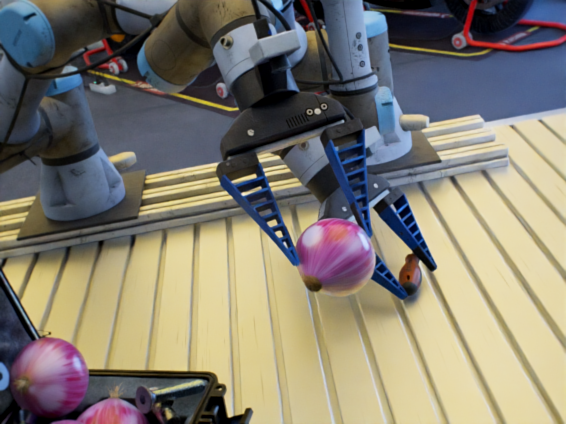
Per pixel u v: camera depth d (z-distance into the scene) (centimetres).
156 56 83.3
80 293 110.1
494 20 474.7
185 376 78.1
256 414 82.0
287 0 104.4
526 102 383.8
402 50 492.4
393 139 124.0
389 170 121.4
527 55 446.4
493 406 79.3
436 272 100.4
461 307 92.9
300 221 118.8
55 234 122.5
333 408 82.8
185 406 74.4
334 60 102.2
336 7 101.0
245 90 74.4
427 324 91.0
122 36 570.4
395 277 100.9
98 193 123.1
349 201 75.1
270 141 74.4
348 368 86.2
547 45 449.3
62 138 119.6
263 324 96.3
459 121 135.7
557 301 91.0
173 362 92.3
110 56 86.8
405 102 410.4
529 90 397.4
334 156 75.0
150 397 70.5
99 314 104.4
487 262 100.6
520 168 123.0
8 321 78.1
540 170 121.1
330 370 88.4
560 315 88.6
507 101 388.9
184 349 94.3
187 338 96.2
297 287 102.5
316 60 118.6
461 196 120.4
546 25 485.8
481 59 452.4
